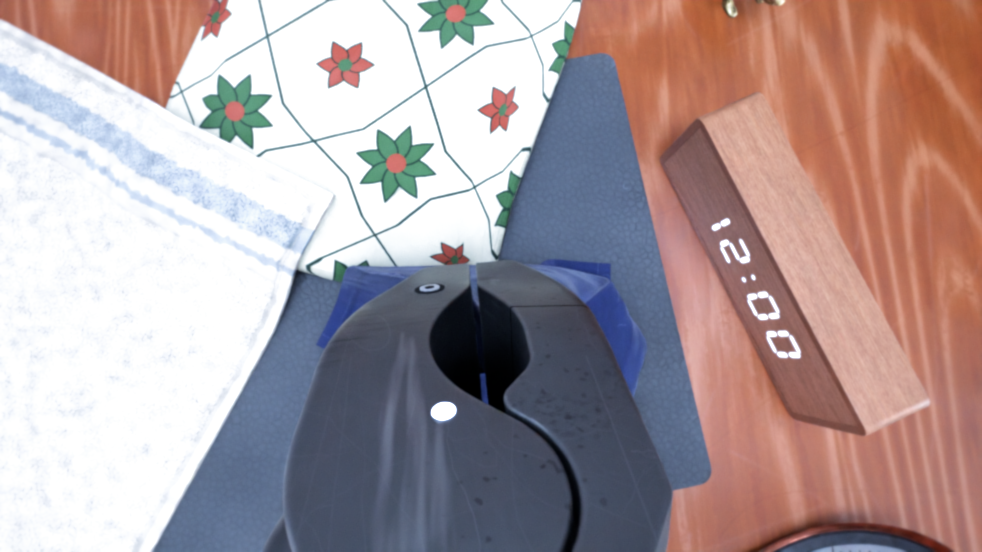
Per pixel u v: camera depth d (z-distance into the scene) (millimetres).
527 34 353
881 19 382
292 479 96
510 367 152
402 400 111
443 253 333
